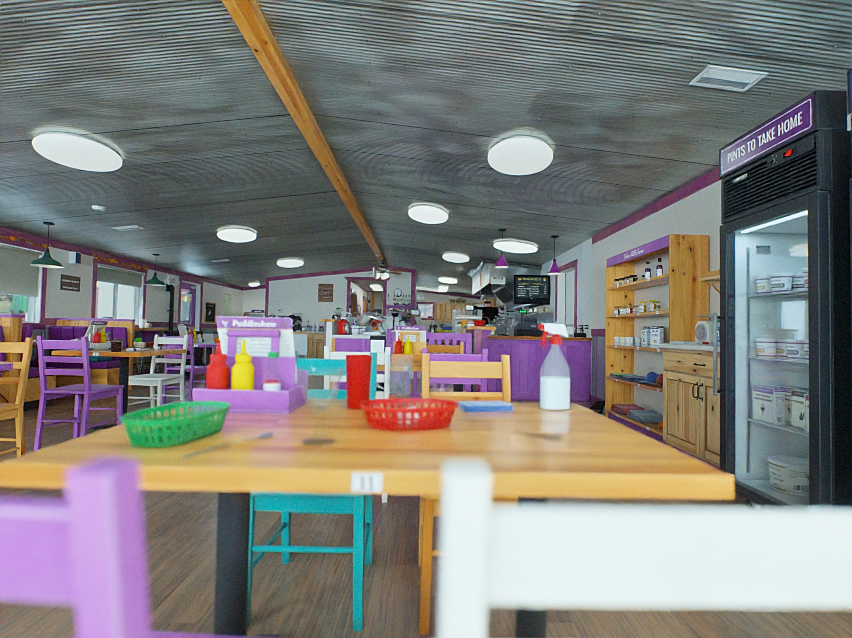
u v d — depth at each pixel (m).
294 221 7.023
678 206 4.384
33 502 0.313
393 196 5.795
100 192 5.019
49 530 0.305
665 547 0.317
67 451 0.808
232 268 10.542
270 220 6.828
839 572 0.320
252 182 5.176
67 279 6.975
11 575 0.310
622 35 2.373
